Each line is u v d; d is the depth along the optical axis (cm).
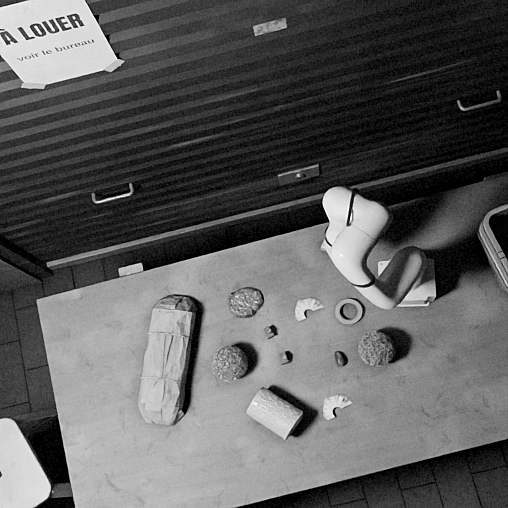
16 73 163.0
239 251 213.4
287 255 211.6
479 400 196.2
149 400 197.7
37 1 141.9
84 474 202.0
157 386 198.3
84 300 214.5
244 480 197.3
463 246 207.0
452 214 209.7
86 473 202.0
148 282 213.9
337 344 203.8
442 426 195.5
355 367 201.7
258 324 207.5
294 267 210.5
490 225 193.3
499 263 186.6
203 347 207.4
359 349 198.0
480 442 193.5
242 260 212.6
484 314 201.7
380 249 209.3
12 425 216.8
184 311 203.1
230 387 203.8
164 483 199.2
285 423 191.7
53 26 150.2
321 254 210.7
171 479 199.3
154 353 200.7
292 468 196.8
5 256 262.4
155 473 200.1
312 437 198.2
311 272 209.6
